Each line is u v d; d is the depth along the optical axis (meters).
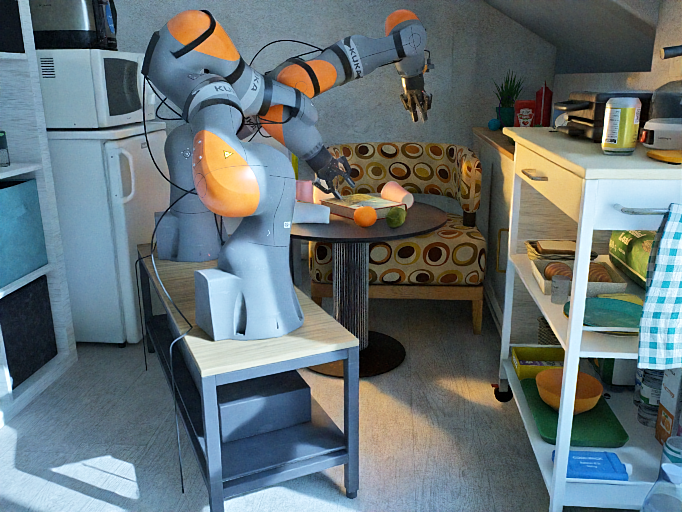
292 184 1.434
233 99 1.457
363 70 2.003
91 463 1.678
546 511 1.478
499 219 2.479
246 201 1.350
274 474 1.413
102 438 1.795
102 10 2.202
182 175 1.955
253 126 1.997
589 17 2.252
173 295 1.716
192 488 1.572
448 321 2.635
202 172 1.338
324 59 1.944
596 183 1.098
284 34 3.240
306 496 1.538
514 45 3.146
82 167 2.203
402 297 2.461
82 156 2.192
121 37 3.325
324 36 3.223
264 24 3.236
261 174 1.353
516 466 1.649
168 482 1.596
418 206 2.300
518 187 1.780
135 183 2.221
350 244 2.147
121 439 1.789
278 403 1.544
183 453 1.720
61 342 2.227
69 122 2.178
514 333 2.264
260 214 1.432
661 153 1.175
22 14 1.922
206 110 1.417
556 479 1.270
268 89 1.691
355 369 1.432
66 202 2.246
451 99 3.220
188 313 1.582
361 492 1.551
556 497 1.281
